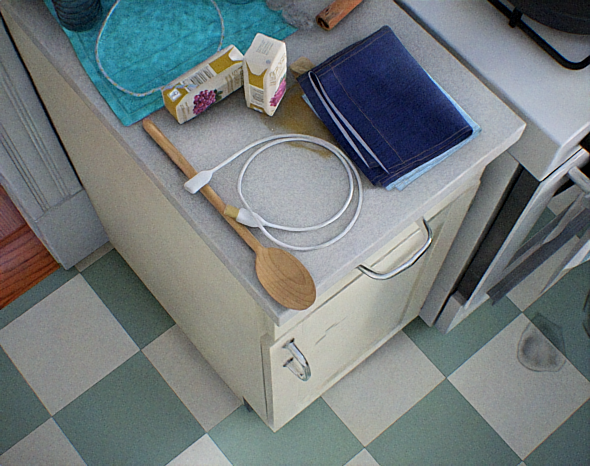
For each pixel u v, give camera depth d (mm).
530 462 1749
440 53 1058
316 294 954
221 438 1765
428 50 1059
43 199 1636
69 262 1888
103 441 1760
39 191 1605
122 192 1286
